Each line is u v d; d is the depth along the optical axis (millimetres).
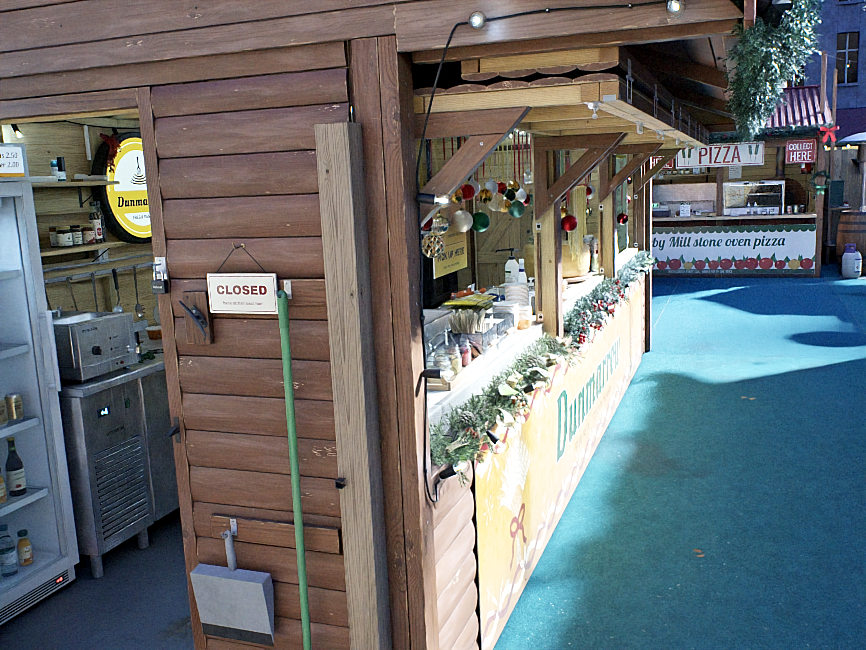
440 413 2632
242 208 2227
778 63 1958
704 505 4234
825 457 4841
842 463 4733
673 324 9152
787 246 12369
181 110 2240
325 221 2035
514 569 3293
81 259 4478
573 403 4414
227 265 2275
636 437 5355
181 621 3325
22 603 3403
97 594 3582
